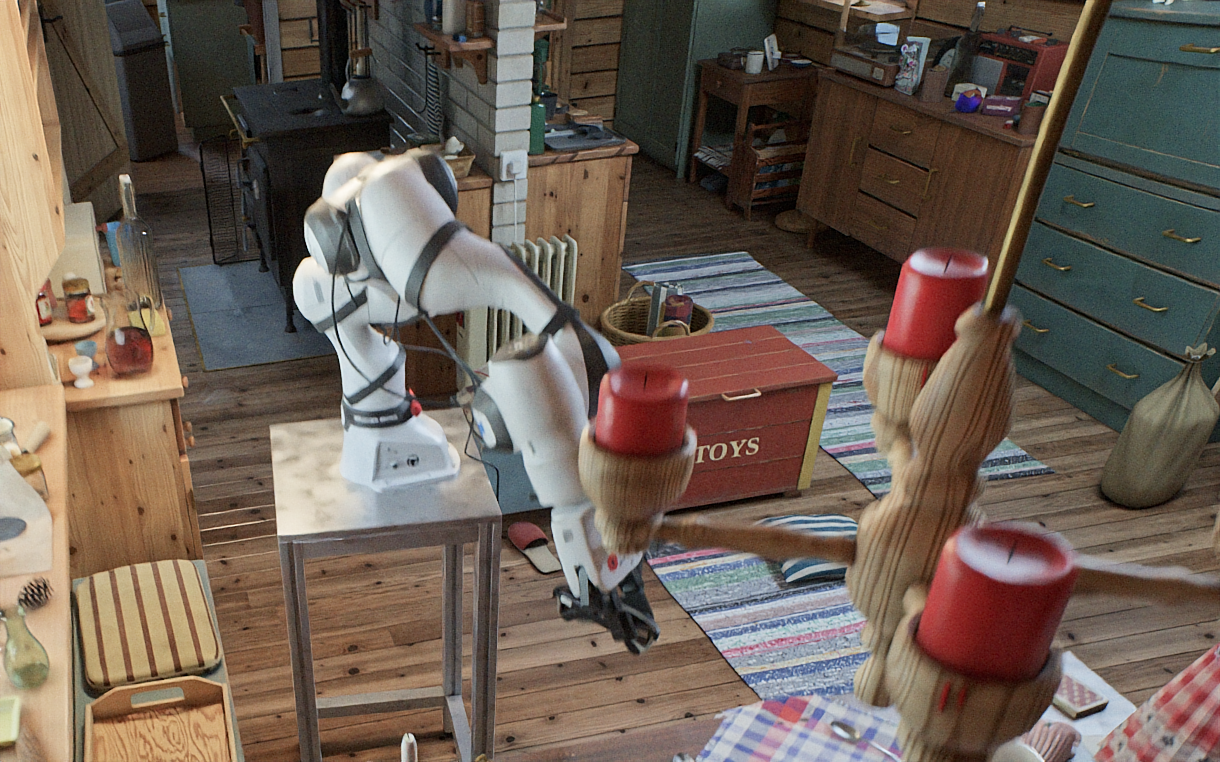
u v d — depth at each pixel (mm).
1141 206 3548
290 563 1952
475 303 1424
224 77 7297
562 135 4042
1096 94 3650
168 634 2298
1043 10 4300
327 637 3087
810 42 5649
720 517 3471
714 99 6054
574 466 1254
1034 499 3459
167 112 7120
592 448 856
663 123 6285
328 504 1980
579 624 3076
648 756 1601
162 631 2308
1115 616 2987
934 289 912
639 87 6496
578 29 6555
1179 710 1130
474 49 3595
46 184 2124
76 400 2367
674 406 821
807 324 4580
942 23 4802
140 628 2324
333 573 3338
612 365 1323
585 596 1298
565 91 6728
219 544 3498
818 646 2941
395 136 5054
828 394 3331
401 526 1919
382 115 4434
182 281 5371
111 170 6151
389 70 4992
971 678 626
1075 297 3825
